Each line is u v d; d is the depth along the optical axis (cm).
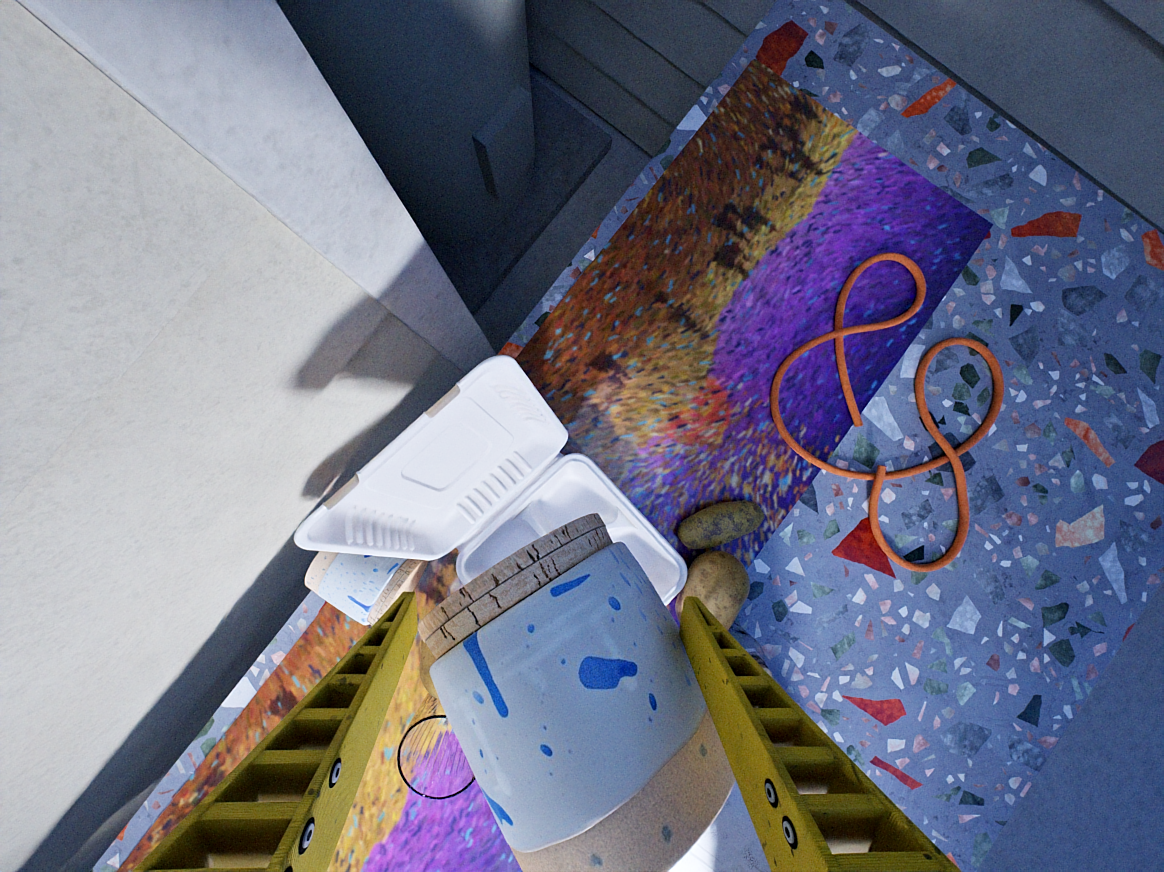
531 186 126.6
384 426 54.3
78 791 46.7
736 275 51.1
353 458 53.0
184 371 23.8
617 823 10.5
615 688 11.6
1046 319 51.7
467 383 27.5
